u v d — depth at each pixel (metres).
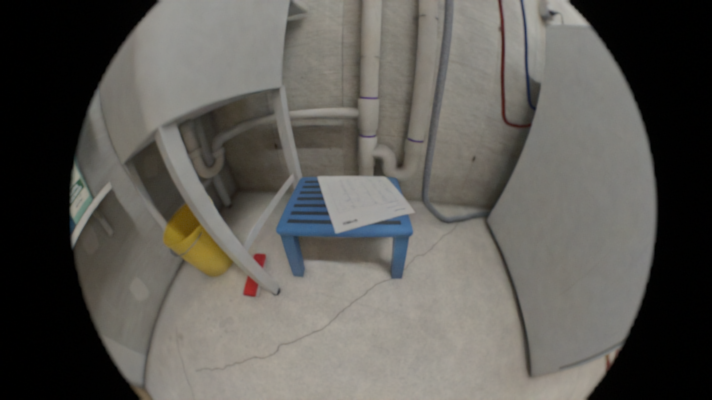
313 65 0.432
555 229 0.275
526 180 0.418
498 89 0.390
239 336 0.312
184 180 0.152
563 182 0.244
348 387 0.255
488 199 0.754
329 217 0.402
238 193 0.845
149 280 0.228
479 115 0.487
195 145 0.296
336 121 0.587
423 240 0.632
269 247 0.581
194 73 0.097
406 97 0.499
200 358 0.198
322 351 0.330
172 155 0.121
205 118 0.492
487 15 0.179
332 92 0.507
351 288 0.484
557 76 0.141
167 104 0.079
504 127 0.488
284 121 0.431
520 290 0.378
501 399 0.132
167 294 0.308
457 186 0.729
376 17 0.263
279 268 0.518
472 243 0.614
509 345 0.274
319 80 0.474
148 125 0.067
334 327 0.387
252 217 0.699
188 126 0.247
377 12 0.249
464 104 0.474
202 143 0.473
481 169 0.646
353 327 0.391
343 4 0.256
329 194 0.468
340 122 0.589
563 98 0.160
